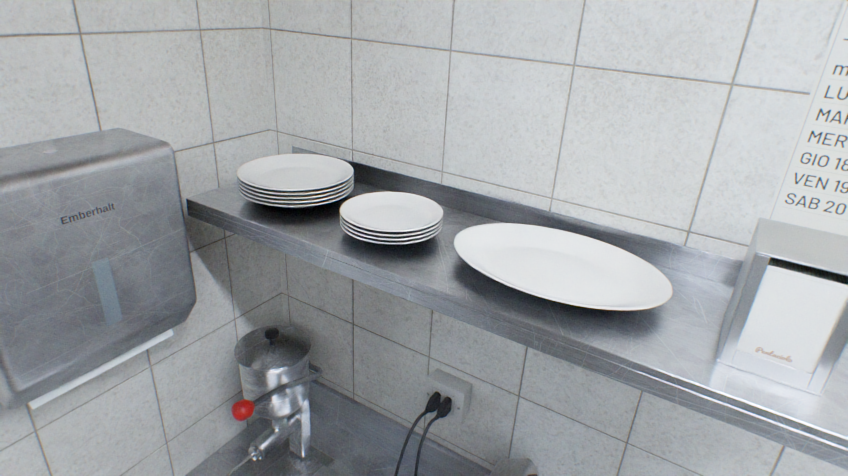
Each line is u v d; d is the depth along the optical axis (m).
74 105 0.787
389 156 0.978
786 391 0.535
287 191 0.858
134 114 0.867
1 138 0.720
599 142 0.767
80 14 0.761
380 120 0.961
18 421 0.841
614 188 0.778
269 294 1.259
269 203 0.885
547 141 0.808
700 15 0.650
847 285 0.488
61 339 0.733
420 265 0.736
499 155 0.859
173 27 0.884
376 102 0.952
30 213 0.657
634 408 0.885
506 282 0.658
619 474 0.947
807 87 0.619
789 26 0.609
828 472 0.754
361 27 0.915
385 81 0.927
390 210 0.844
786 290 0.516
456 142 0.893
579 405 0.942
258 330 1.089
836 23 0.584
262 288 1.234
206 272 1.081
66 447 0.922
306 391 1.078
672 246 0.756
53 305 0.711
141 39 0.844
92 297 0.754
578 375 0.922
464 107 0.863
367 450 1.267
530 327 0.623
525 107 0.808
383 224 0.792
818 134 0.628
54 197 0.676
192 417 1.155
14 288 0.665
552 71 0.768
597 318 0.638
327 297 1.209
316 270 1.197
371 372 1.217
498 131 0.845
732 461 0.825
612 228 0.794
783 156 0.654
